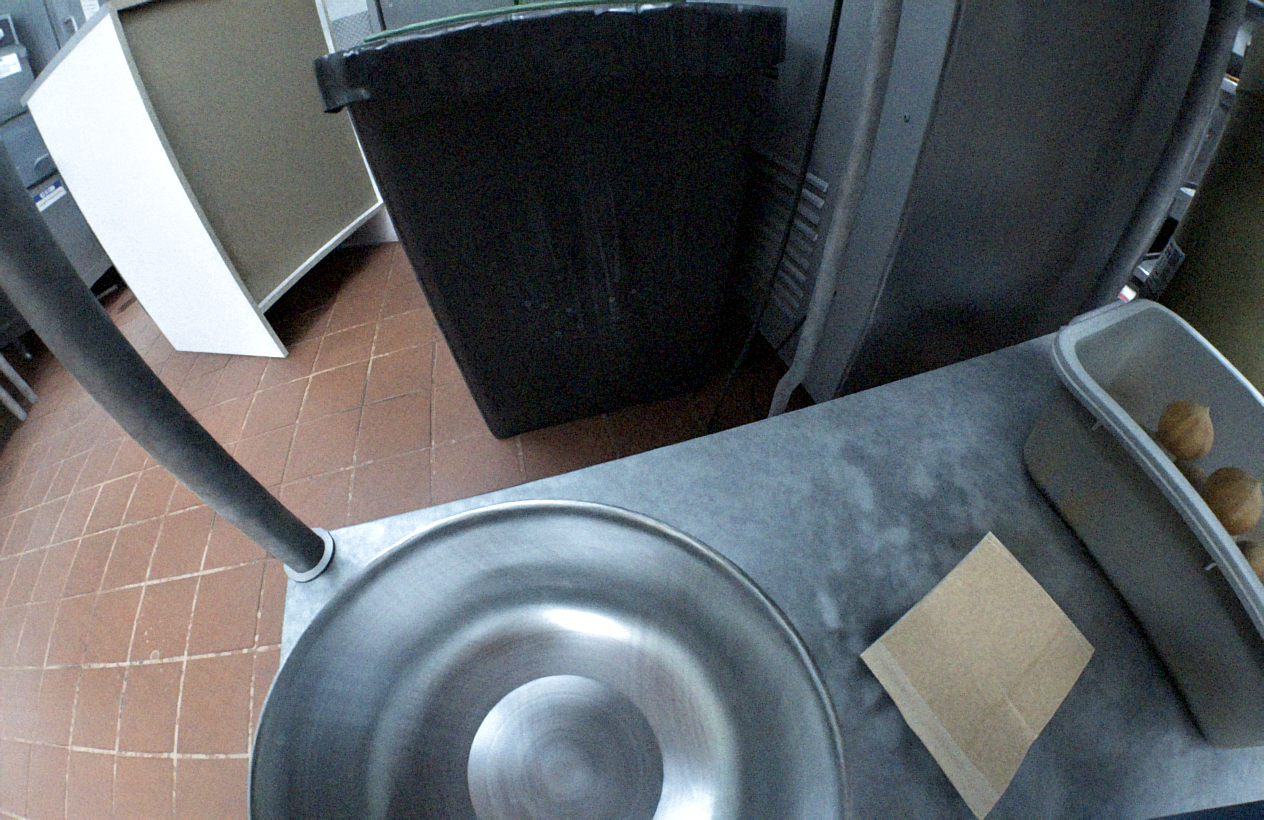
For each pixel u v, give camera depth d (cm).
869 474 40.8
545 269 54.6
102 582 56.0
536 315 59.4
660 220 53.8
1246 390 26.0
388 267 123.3
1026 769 21.7
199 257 74.7
